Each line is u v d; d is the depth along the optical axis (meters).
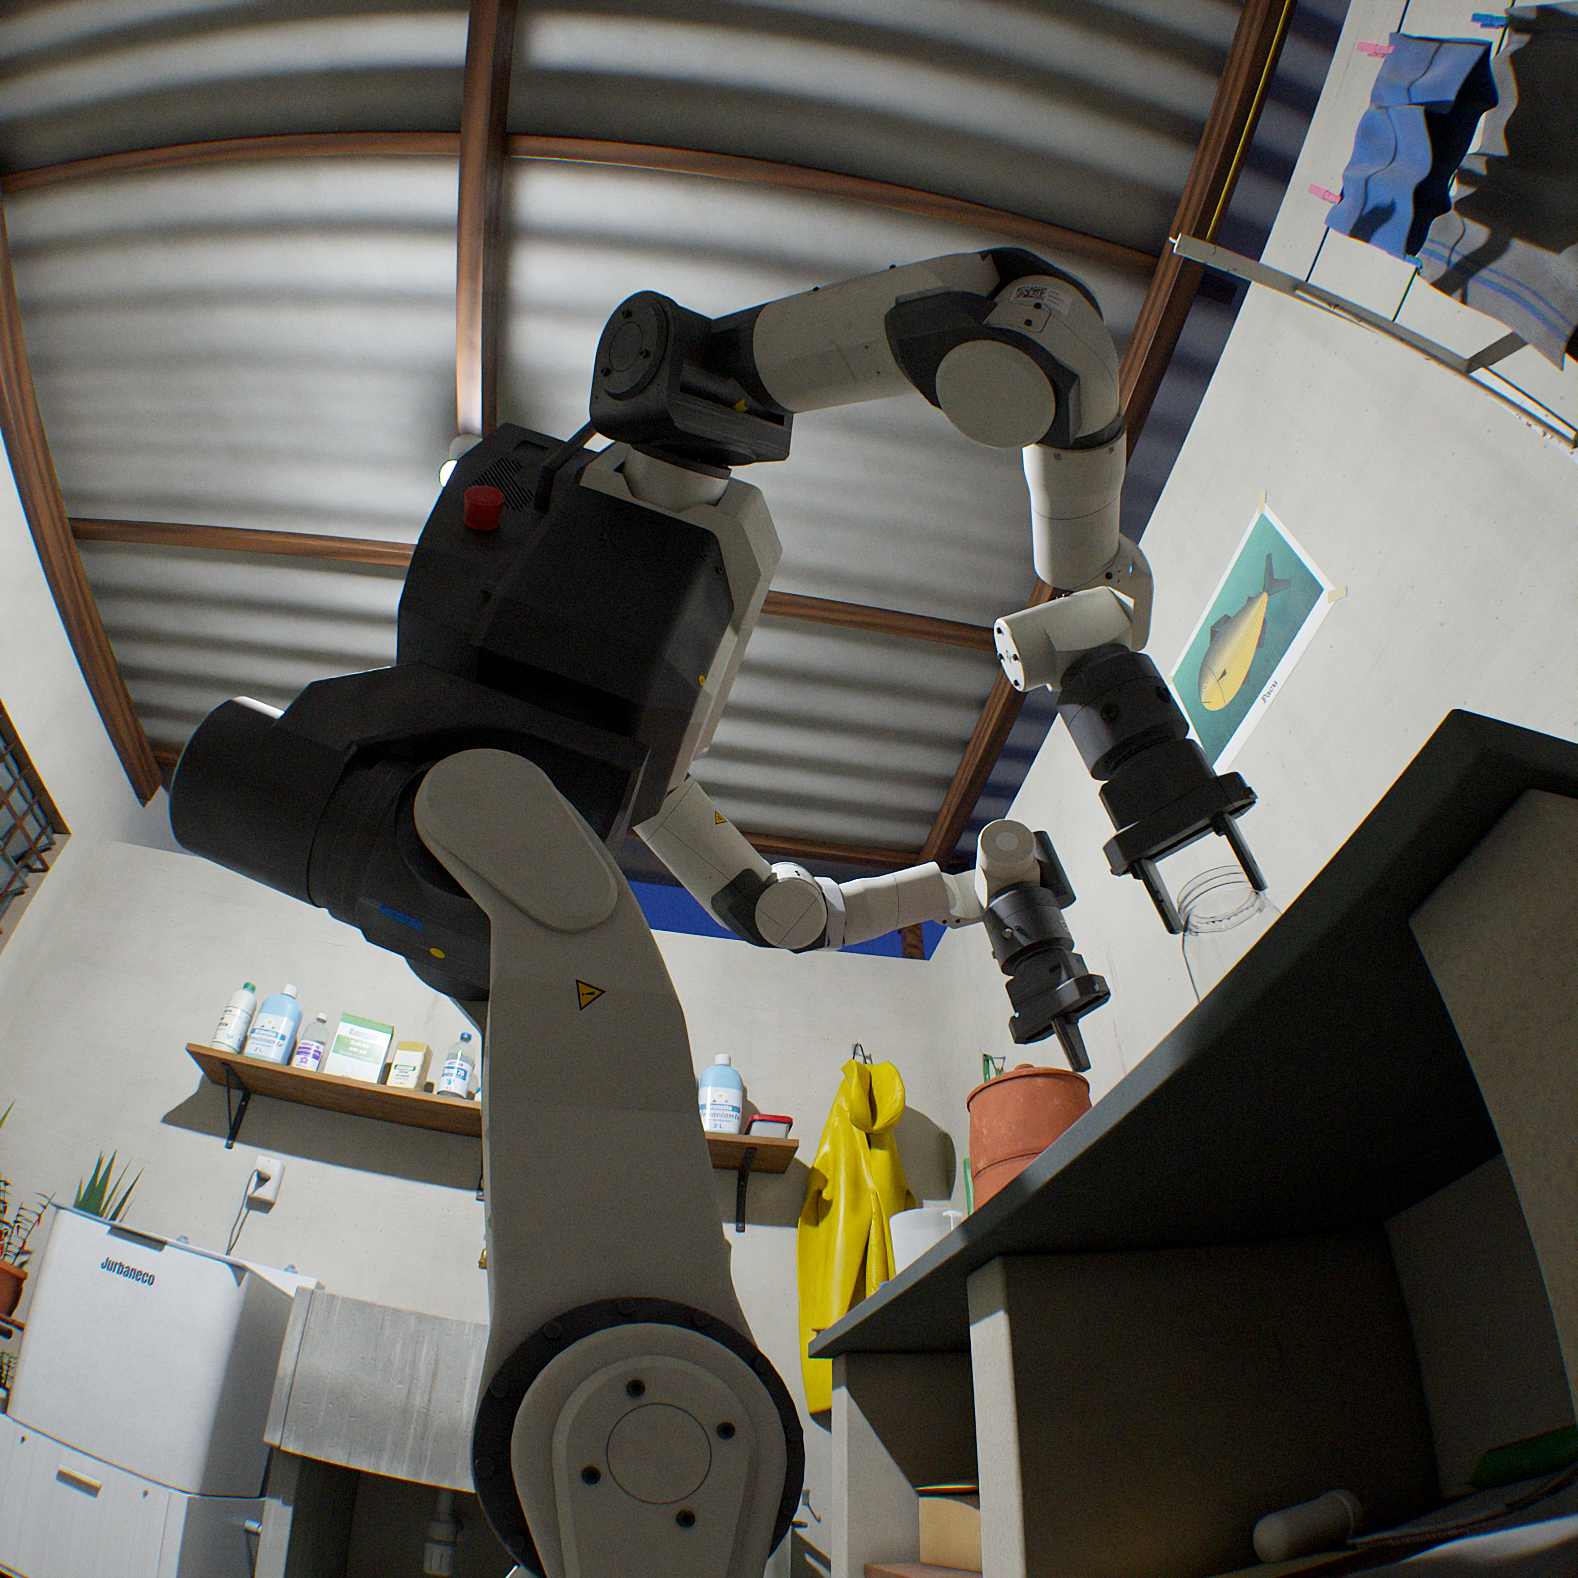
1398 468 0.996
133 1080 2.066
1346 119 1.028
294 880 0.485
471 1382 1.353
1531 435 0.753
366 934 0.504
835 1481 1.144
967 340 0.472
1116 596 0.675
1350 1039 0.471
